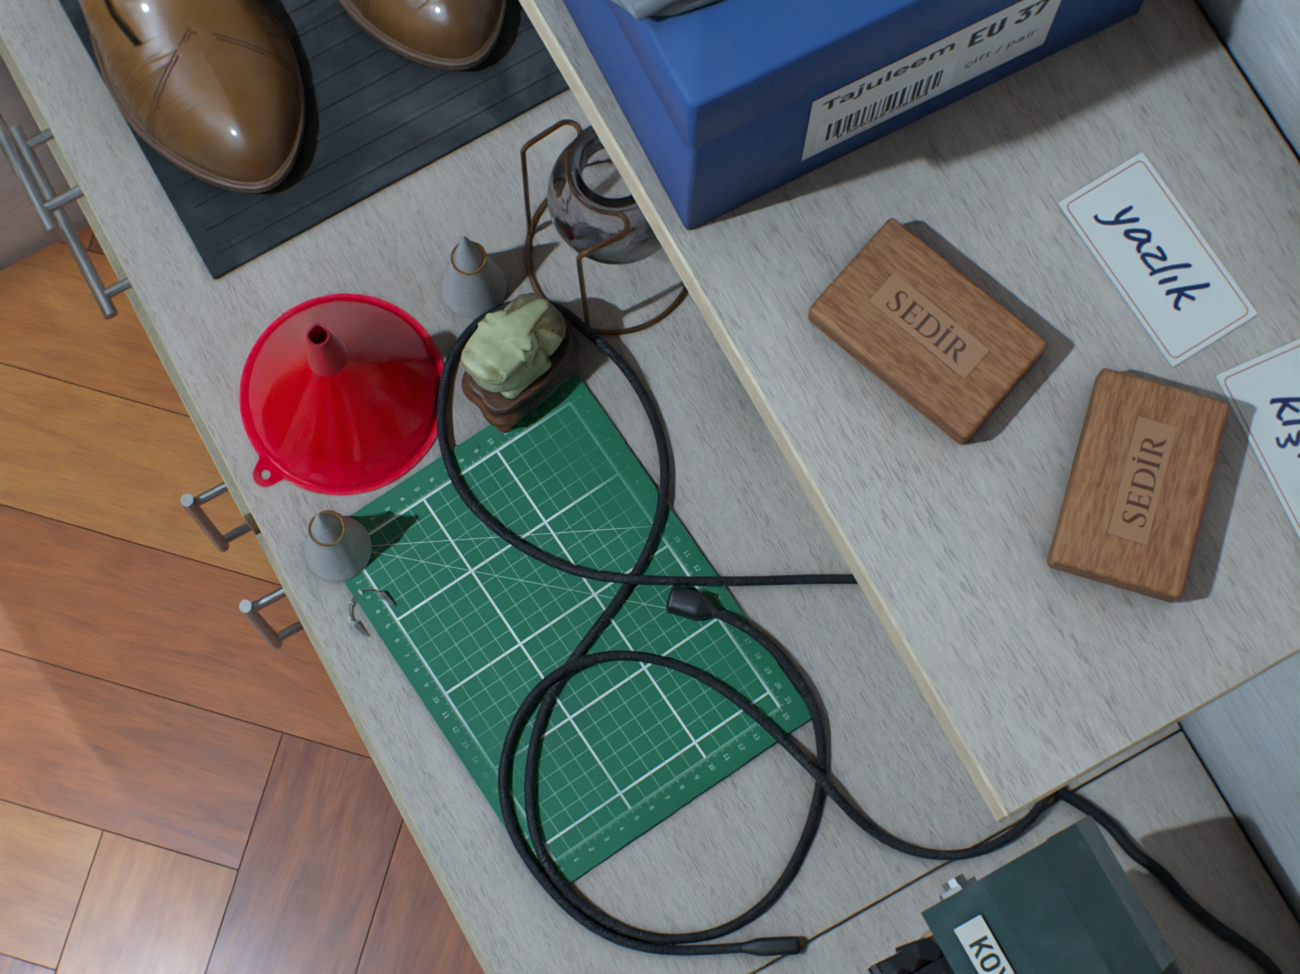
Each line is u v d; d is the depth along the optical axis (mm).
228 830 2144
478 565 1296
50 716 2169
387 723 1280
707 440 1315
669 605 1276
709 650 1285
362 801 2149
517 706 1278
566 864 1258
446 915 2125
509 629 1288
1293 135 807
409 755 1276
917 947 1090
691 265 800
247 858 2138
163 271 1340
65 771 2157
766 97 705
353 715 1704
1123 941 1072
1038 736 762
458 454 1311
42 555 2204
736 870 1260
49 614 2191
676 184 780
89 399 2239
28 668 2179
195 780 2154
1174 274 798
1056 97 813
